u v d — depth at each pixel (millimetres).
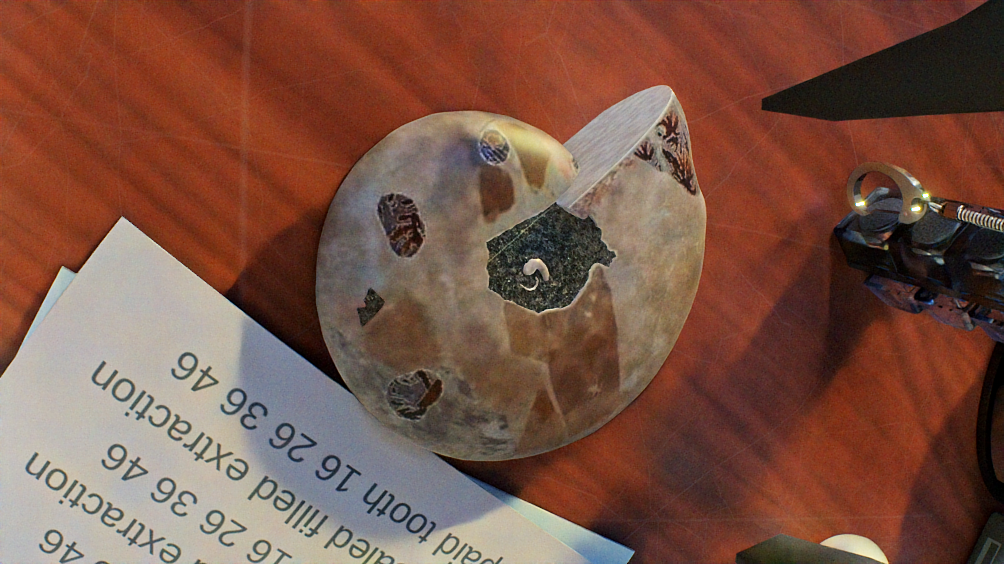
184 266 174
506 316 184
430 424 186
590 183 183
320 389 188
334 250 175
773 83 220
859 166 225
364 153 187
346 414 191
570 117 202
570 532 218
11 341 167
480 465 210
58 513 172
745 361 232
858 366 248
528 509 213
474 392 185
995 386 269
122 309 170
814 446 247
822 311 239
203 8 170
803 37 221
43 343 165
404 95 188
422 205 175
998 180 258
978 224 193
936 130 244
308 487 190
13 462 166
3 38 156
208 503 183
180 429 178
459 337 181
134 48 166
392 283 176
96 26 163
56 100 162
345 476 193
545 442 197
